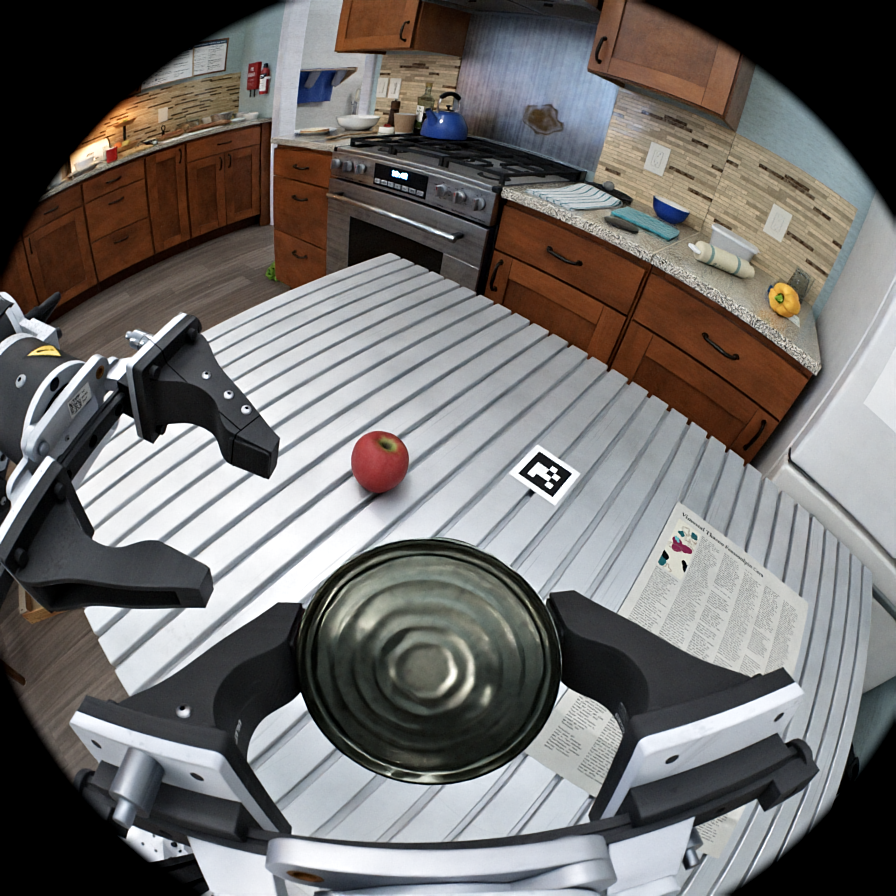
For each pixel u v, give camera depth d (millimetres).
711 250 961
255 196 2619
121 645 352
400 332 781
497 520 547
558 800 341
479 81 1400
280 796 304
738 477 677
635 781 66
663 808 60
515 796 342
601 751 378
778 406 928
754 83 778
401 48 1192
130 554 114
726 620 495
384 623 118
